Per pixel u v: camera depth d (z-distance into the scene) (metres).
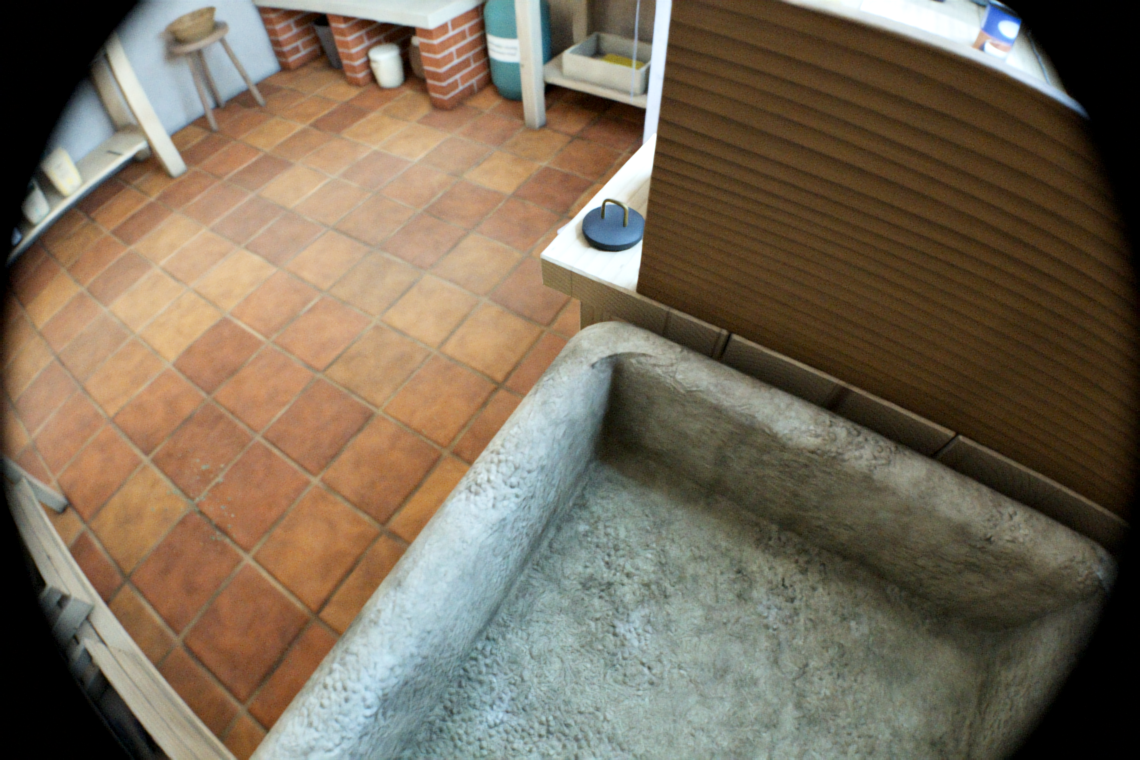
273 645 1.062
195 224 1.920
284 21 2.514
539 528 0.467
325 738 0.278
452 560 0.341
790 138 0.296
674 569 0.487
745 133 0.309
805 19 0.243
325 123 2.326
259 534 1.208
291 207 1.955
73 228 1.969
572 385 0.417
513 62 2.212
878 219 0.302
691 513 0.518
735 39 0.269
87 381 1.480
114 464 1.312
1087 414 0.303
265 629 1.081
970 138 0.239
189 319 1.620
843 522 0.439
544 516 0.464
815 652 0.440
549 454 0.396
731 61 0.280
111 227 1.945
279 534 1.209
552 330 1.574
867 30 0.230
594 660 0.442
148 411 1.413
